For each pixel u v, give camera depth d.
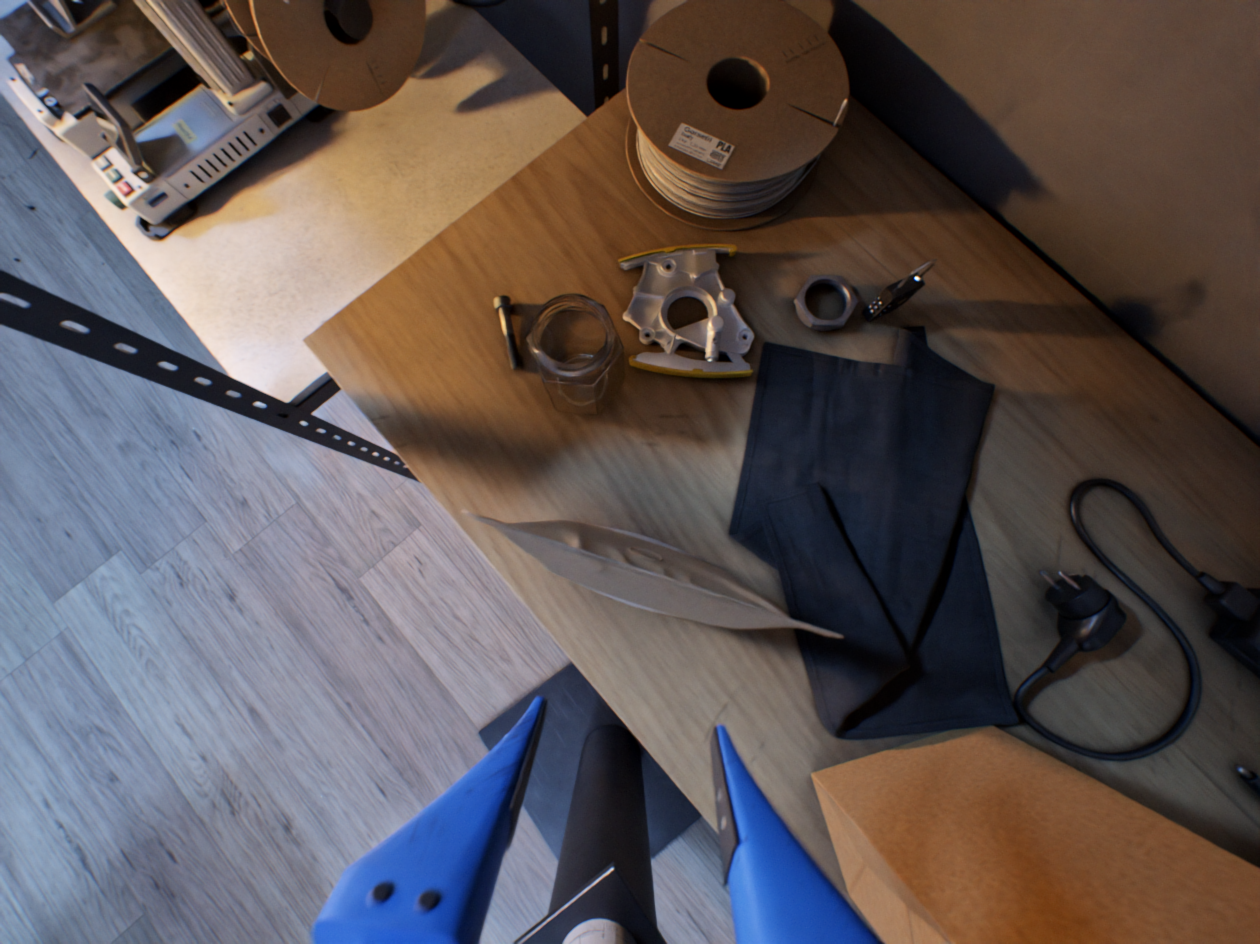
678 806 1.068
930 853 0.285
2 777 1.098
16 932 1.046
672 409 0.456
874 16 0.456
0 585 1.169
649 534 0.436
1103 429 0.450
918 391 0.452
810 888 0.130
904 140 0.512
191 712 1.119
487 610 1.154
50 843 1.075
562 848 0.694
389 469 0.937
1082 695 0.412
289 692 1.125
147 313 1.286
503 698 1.120
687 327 0.460
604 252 0.483
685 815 1.065
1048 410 0.454
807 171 0.475
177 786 1.093
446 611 1.154
